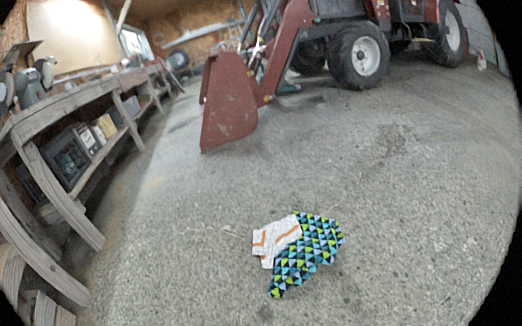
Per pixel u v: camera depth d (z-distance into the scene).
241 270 0.620
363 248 0.550
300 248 0.586
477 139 0.671
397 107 1.203
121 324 0.497
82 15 1.862
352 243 0.580
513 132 0.490
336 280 0.499
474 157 0.605
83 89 1.038
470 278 0.275
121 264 0.747
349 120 1.238
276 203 0.836
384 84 1.612
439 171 0.656
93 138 1.245
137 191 1.244
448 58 1.464
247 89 1.288
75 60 1.704
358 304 0.416
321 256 0.526
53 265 0.499
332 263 0.548
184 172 1.276
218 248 0.721
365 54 1.498
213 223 0.838
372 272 0.476
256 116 1.390
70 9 1.545
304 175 0.931
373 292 0.426
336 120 1.286
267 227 0.724
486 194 0.439
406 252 0.476
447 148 0.734
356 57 1.499
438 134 0.838
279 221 0.727
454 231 0.434
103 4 2.585
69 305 0.556
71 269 0.754
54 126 1.293
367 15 1.651
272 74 1.526
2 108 0.522
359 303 0.418
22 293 0.360
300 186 0.879
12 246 0.342
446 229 0.458
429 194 0.598
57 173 0.774
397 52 2.479
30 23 0.848
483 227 0.362
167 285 0.625
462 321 0.175
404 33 1.804
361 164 0.870
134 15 4.569
